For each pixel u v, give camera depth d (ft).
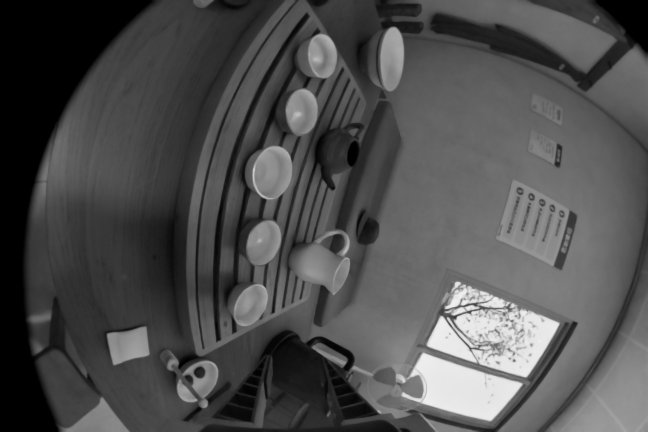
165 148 0.332
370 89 1.306
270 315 1.078
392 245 4.316
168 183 0.403
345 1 0.449
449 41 2.721
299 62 0.438
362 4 0.540
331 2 0.406
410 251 4.236
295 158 0.797
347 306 4.885
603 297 2.951
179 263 0.496
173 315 0.566
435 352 4.758
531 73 2.371
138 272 0.380
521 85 2.605
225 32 0.223
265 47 0.323
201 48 0.207
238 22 0.223
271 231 0.776
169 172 0.389
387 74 1.184
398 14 1.783
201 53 0.222
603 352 2.990
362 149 2.645
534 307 3.812
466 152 3.491
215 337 0.680
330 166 0.922
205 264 0.556
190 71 0.240
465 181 3.636
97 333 0.213
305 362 1.416
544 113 2.624
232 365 1.023
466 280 4.335
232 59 0.303
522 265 3.599
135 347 0.367
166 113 0.266
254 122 0.499
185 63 0.204
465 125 3.347
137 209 0.322
